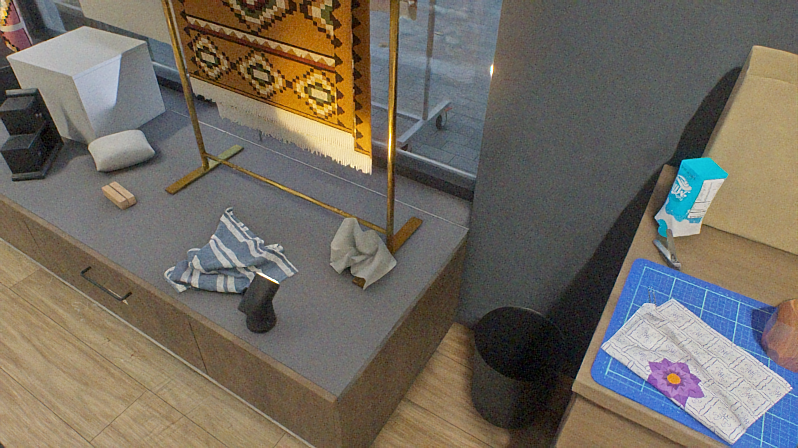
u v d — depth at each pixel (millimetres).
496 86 1365
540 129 1365
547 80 1283
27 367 1804
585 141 1316
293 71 1362
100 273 1689
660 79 1145
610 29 1145
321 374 1284
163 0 1532
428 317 1655
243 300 1323
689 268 943
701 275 930
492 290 1789
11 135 1866
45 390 1739
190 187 1842
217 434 1634
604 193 1366
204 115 2217
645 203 1320
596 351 805
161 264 1558
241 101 1540
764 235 980
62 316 1972
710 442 698
